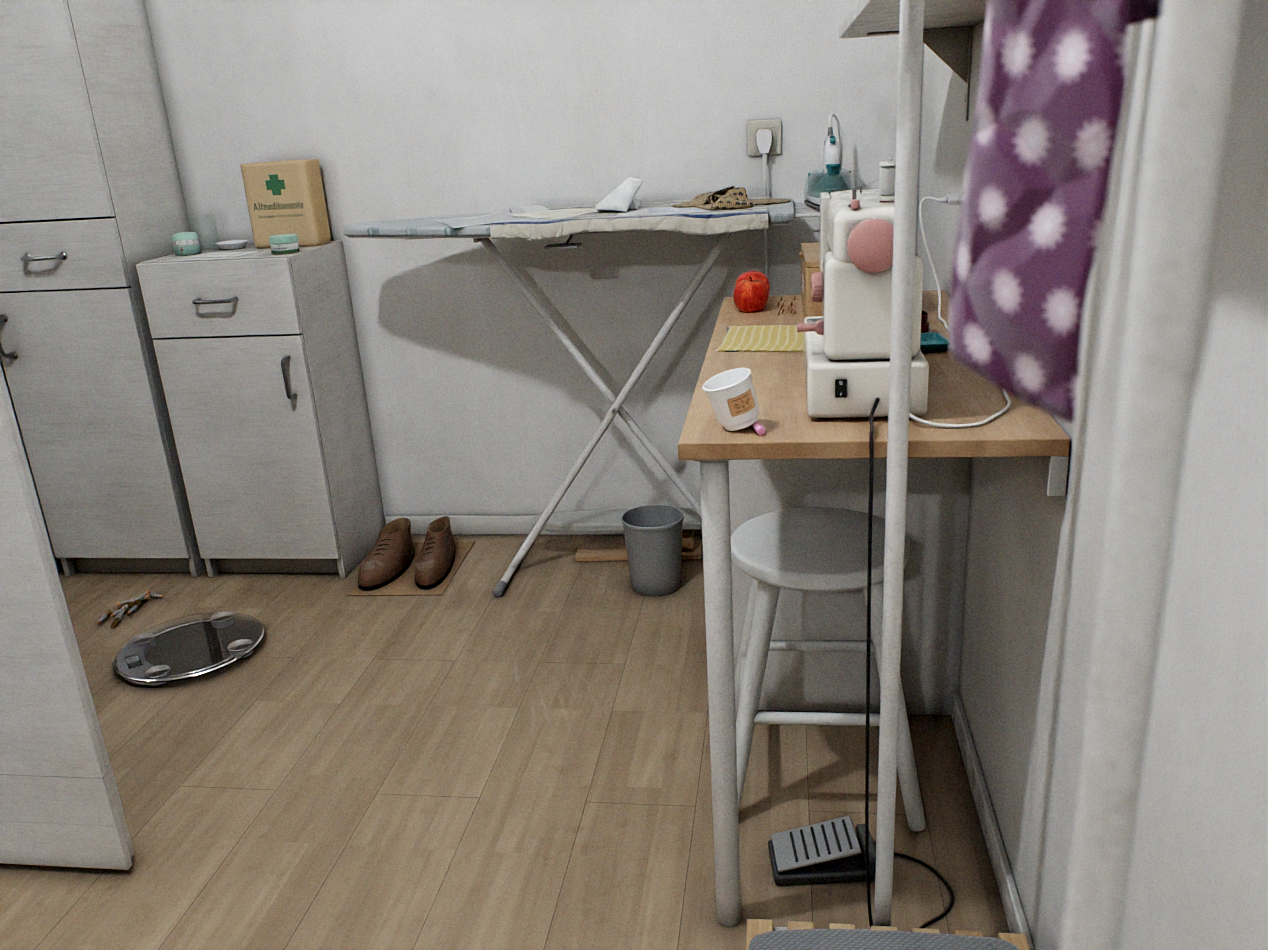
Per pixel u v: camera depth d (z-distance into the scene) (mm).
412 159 2637
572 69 2509
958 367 1488
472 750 1954
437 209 2673
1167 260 314
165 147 2673
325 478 2629
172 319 2528
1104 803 381
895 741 1243
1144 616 353
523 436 2861
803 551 1646
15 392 2659
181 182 2741
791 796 1769
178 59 2629
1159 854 896
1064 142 385
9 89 2383
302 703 2150
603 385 2543
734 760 1406
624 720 2021
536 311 2732
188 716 2127
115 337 2566
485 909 1557
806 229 2565
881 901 1324
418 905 1573
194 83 2645
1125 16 349
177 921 1570
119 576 2838
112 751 2021
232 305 2494
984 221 431
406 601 2584
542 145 2581
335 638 2417
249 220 2752
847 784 1792
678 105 2505
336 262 2697
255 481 2654
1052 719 1257
